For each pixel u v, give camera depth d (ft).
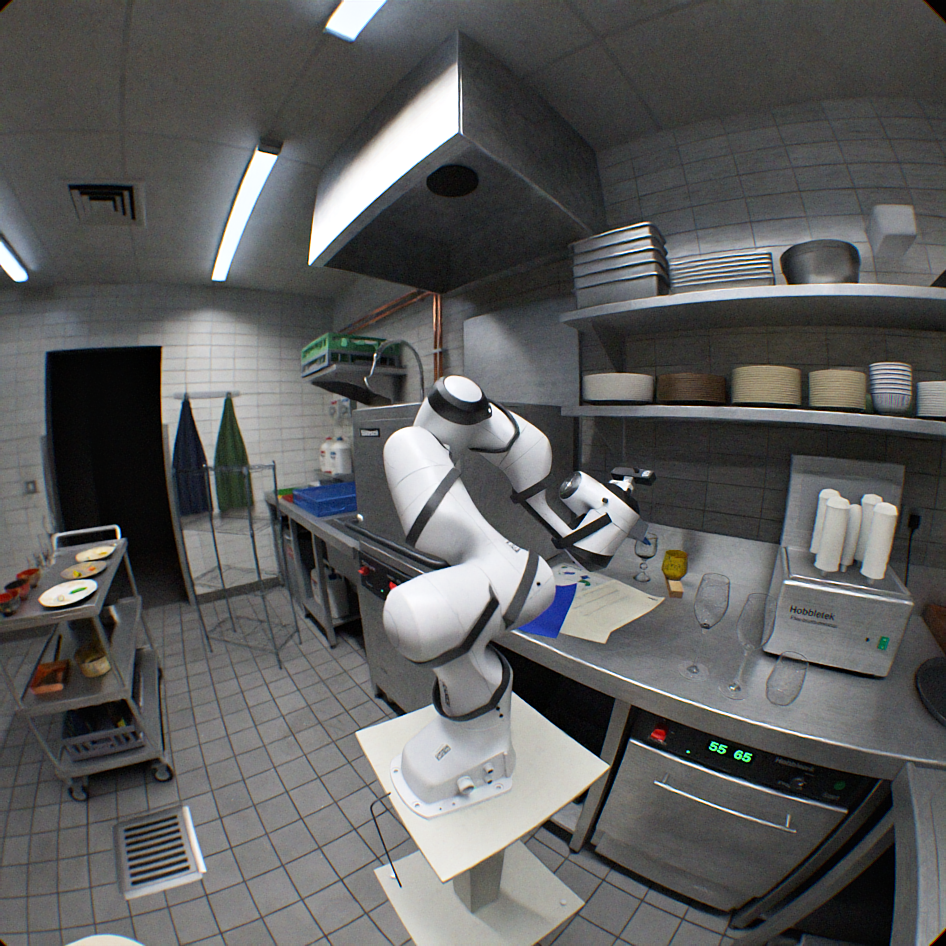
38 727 2.339
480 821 1.252
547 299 4.518
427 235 5.413
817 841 0.878
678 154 2.848
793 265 1.939
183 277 6.200
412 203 4.375
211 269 6.225
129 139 1.969
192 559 7.552
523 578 1.473
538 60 2.117
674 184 3.017
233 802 2.789
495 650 1.586
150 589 8.018
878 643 1.278
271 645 6.483
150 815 2.110
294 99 2.401
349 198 3.240
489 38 1.862
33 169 1.385
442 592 1.301
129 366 9.546
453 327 6.071
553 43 1.864
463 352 5.964
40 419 4.495
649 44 1.627
